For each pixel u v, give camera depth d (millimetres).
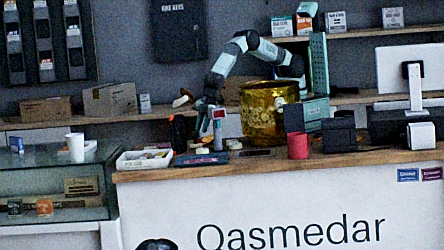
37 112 6240
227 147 4656
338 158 4232
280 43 6323
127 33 6391
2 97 6527
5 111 6541
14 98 6521
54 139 6184
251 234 4399
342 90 6118
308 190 4347
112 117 6126
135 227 4437
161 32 6285
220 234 4410
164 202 4407
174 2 6247
